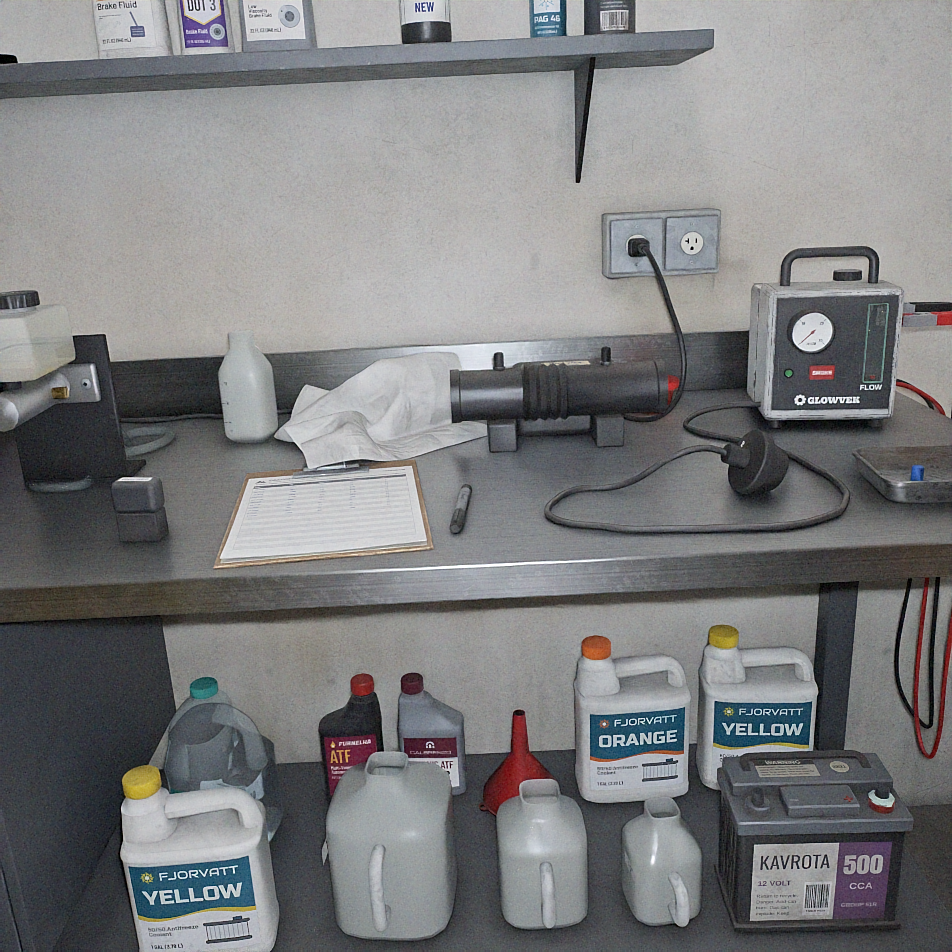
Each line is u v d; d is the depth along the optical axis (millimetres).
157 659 1622
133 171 1509
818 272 1573
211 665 1784
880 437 1292
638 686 1592
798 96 1488
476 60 1265
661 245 1495
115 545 1041
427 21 1306
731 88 1483
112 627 1430
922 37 1464
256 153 1503
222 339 1594
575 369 1298
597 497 1116
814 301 1286
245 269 1558
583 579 951
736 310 1590
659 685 1594
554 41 1256
